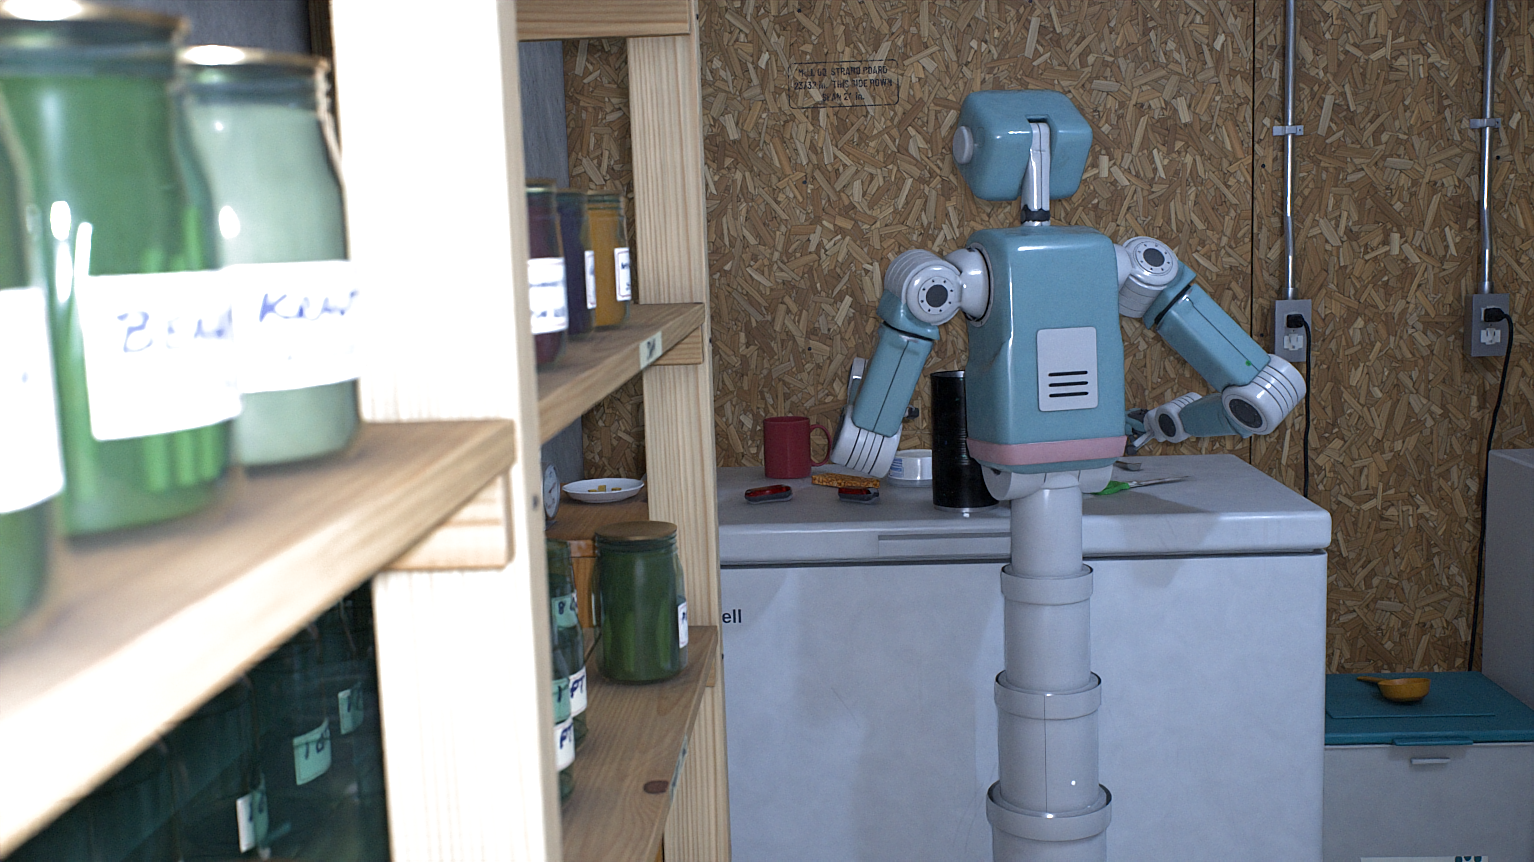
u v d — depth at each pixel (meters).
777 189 2.722
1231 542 2.151
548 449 2.483
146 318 0.360
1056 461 1.880
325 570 0.373
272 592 0.339
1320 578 2.160
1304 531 2.144
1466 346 2.687
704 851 1.491
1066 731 1.934
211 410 0.379
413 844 0.621
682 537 1.448
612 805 1.010
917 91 2.687
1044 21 2.661
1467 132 2.653
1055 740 1.934
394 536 0.431
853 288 2.740
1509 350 2.587
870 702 2.212
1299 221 2.687
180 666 0.291
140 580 0.327
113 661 0.266
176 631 0.290
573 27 1.369
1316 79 2.653
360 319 0.494
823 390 2.768
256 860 0.523
